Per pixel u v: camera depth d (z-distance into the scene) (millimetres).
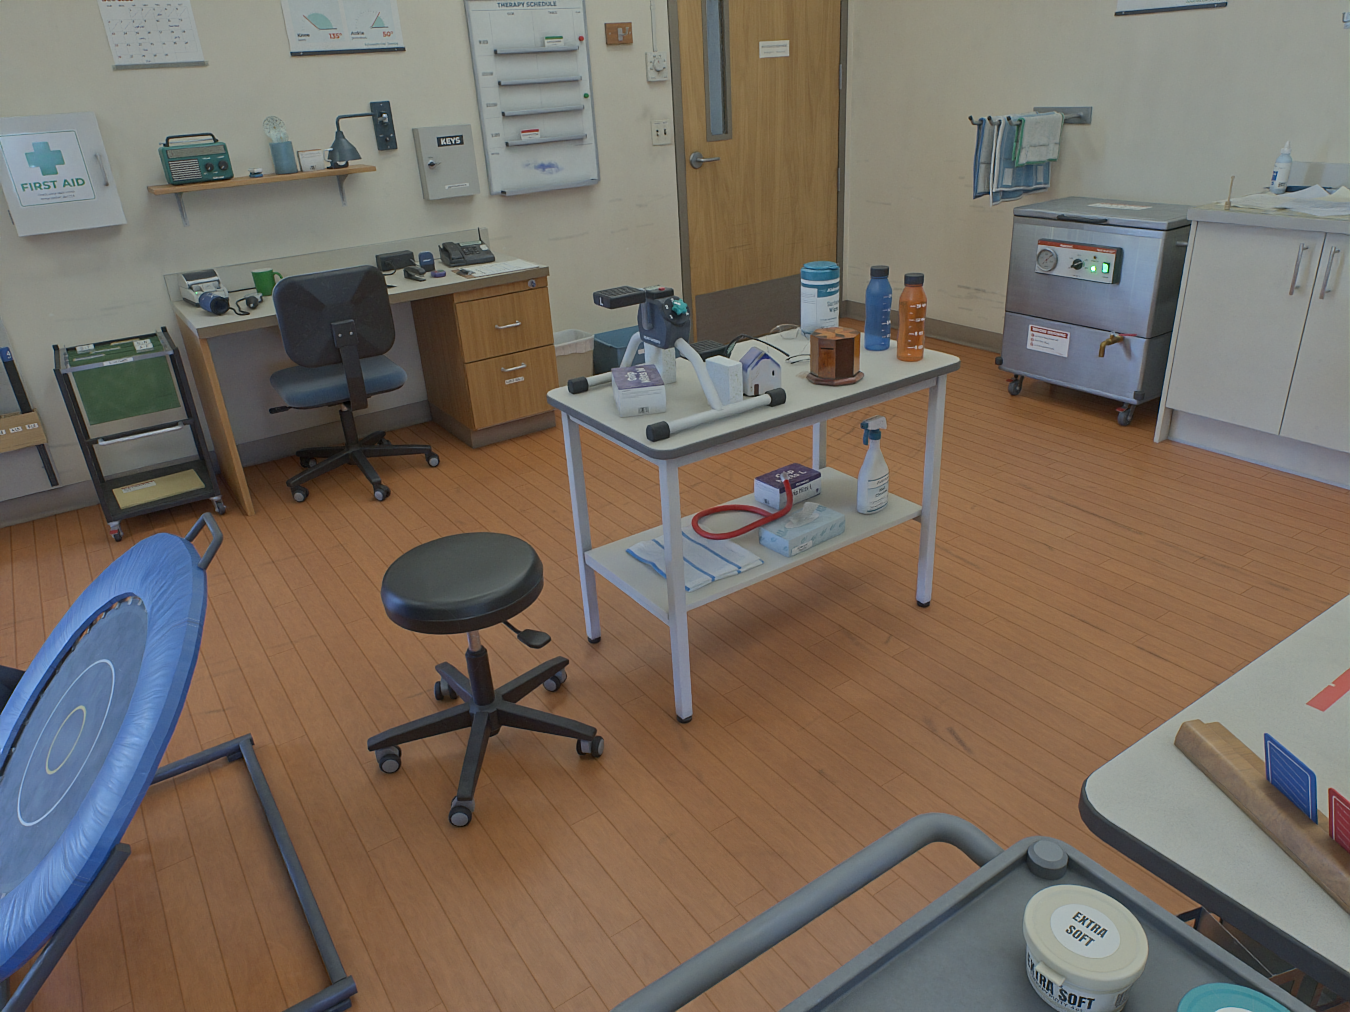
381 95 3877
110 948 1779
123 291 3589
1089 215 3699
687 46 4578
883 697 2334
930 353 2447
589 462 3857
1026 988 654
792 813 1993
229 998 1665
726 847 1917
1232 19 3572
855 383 2259
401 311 4218
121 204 3495
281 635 2769
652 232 4816
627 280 4825
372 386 3554
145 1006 1660
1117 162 4099
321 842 1997
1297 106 3475
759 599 2795
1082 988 614
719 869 1866
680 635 2179
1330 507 3113
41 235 3389
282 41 3615
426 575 2008
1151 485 3347
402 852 1957
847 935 1708
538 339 3999
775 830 1952
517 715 2178
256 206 3751
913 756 2132
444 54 3964
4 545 3457
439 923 1786
